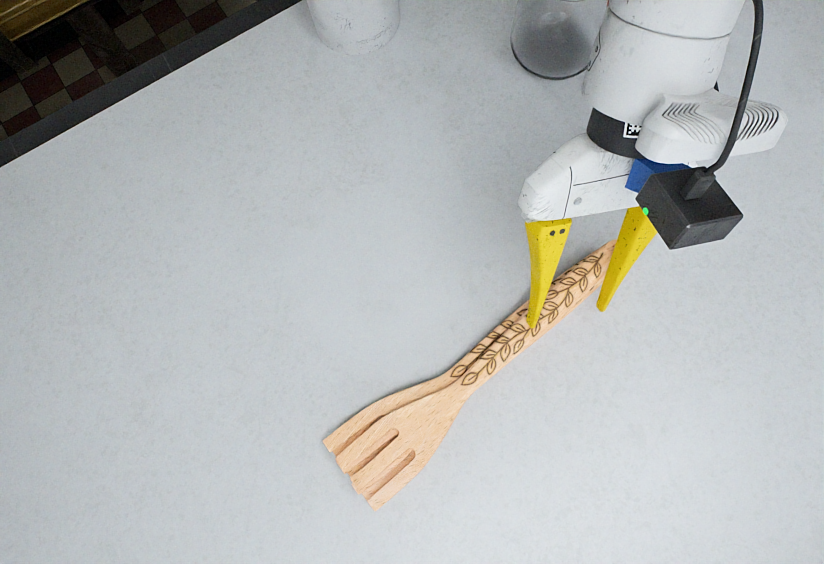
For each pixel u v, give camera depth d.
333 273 0.574
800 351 0.525
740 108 0.312
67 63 1.787
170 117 0.636
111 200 0.611
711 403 0.518
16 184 0.624
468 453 0.518
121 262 0.591
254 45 0.655
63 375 0.561
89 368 0.562
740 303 0.541
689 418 0.515
